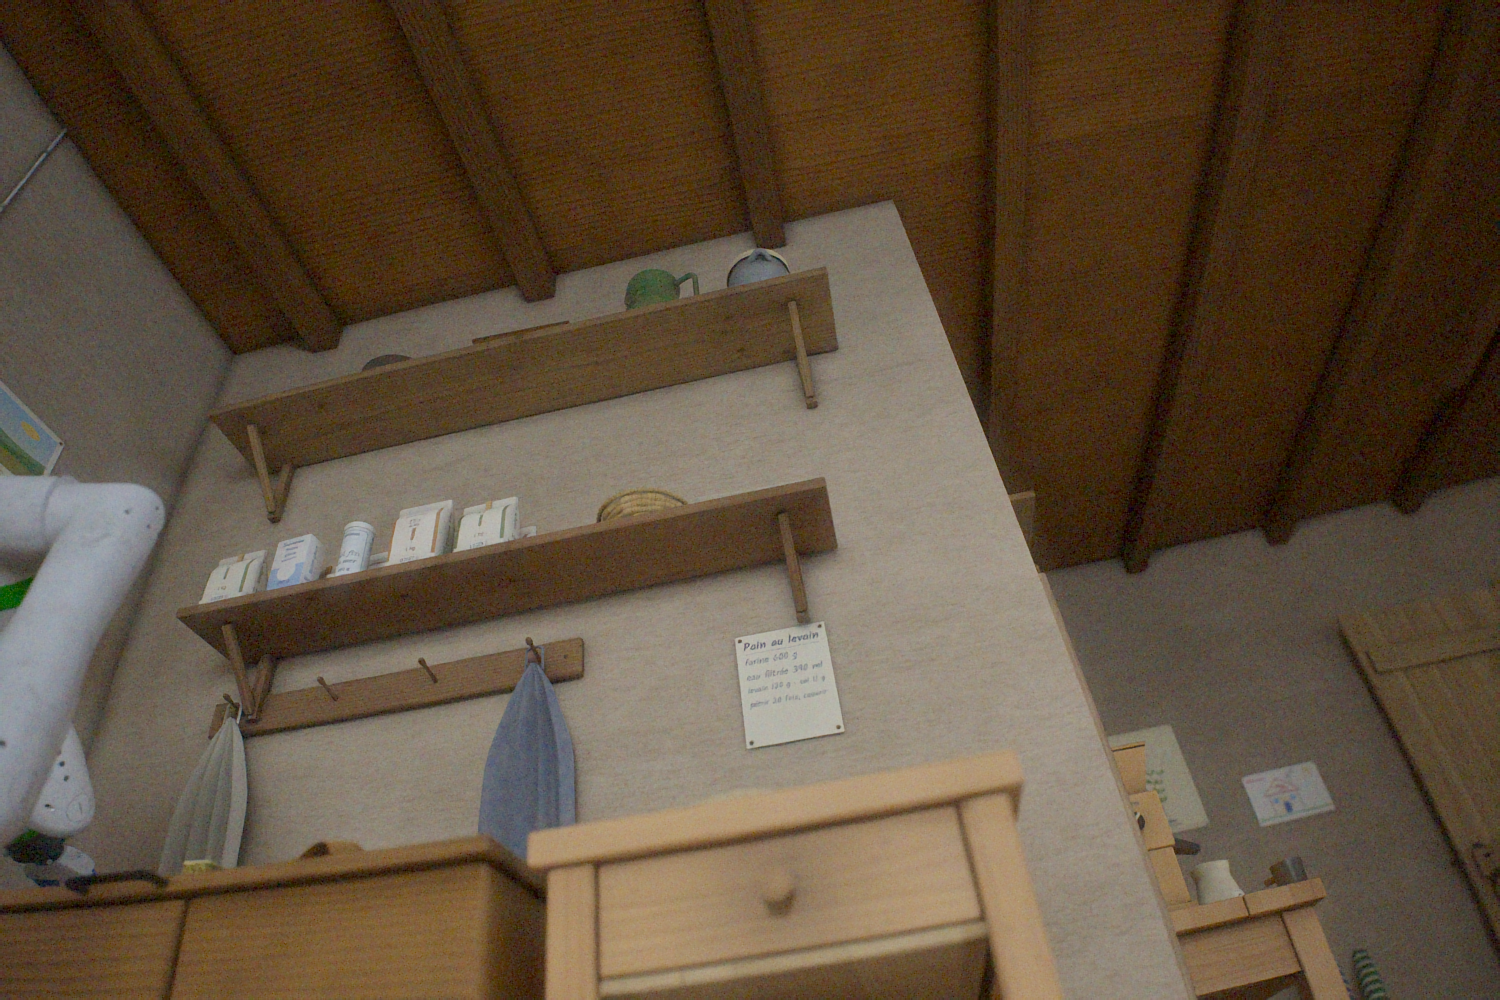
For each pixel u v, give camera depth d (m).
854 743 1.487
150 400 2.180
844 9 2.022
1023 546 1.665
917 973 0.908
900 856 0.860
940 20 2.062
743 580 1.735
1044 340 2.896
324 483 2.145
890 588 1.662
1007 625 1.570
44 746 0.821
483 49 2.001
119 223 2.154
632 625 1.717
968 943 0.821
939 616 1.606
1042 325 2.845
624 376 2.084
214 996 0.869
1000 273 2.549
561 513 1.935
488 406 2.110
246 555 1.791
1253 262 2.724
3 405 1.700
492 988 0.861
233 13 1.852
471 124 2.038
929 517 1.746
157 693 1.832
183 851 1.514
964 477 1.791
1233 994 1.882
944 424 1.888
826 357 2.087
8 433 1.703
